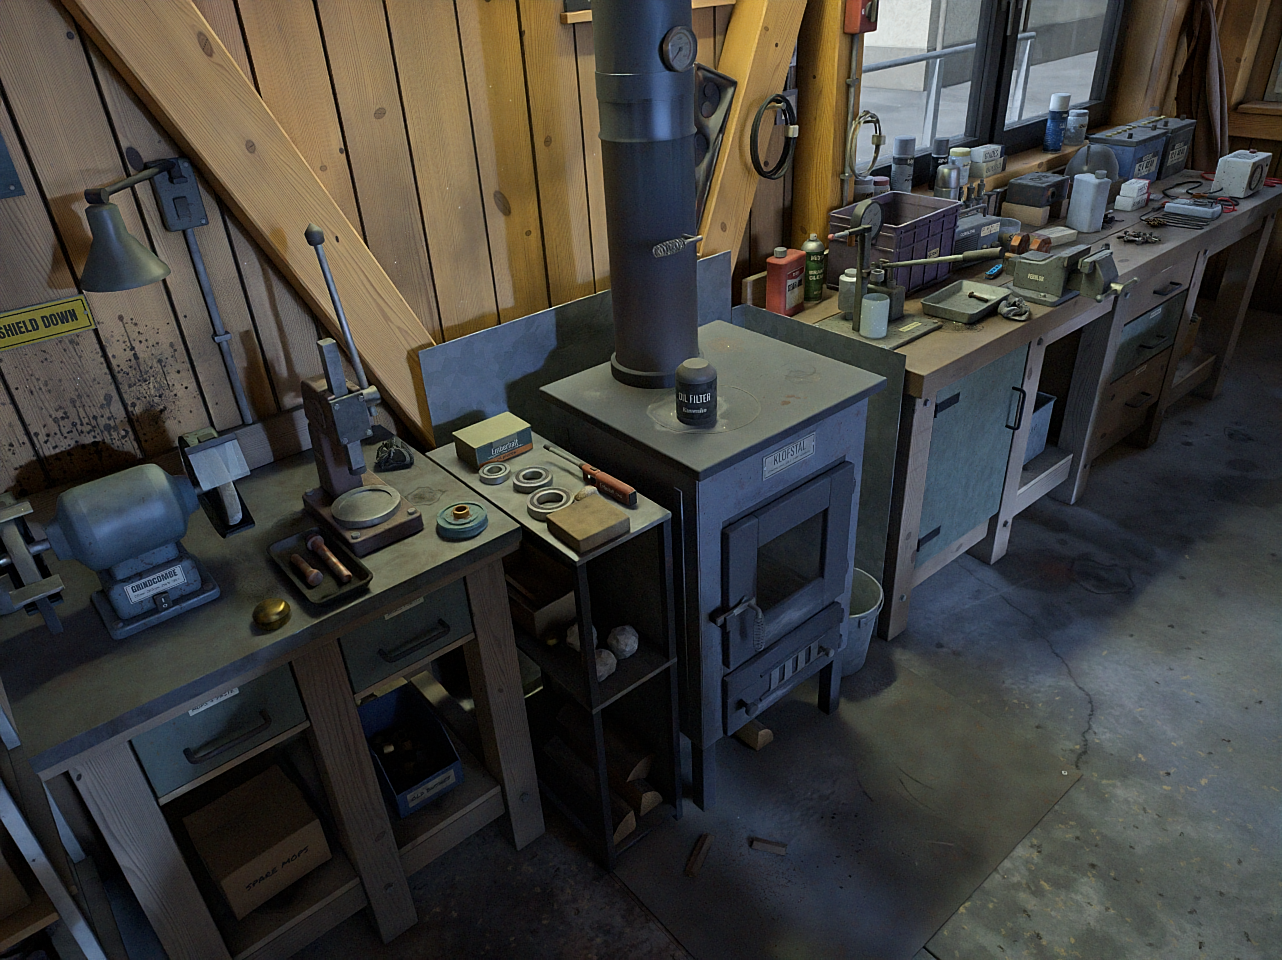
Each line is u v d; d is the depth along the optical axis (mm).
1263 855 1943
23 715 1293
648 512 1669
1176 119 3510
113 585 1409
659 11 1538
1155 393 3273
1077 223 2988
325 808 1949
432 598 1617
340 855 1821
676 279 1786
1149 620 2600
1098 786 2117
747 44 2247
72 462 1682
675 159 1672
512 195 2078
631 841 2003
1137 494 3162
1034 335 2390
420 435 2056
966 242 2683
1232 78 4141
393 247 1935
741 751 2260
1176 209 3071
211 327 1755
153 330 1690
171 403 1759
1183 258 2867
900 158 2799
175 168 1562
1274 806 2046
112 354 1660
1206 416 3616
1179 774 2134
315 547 1578
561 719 2206
